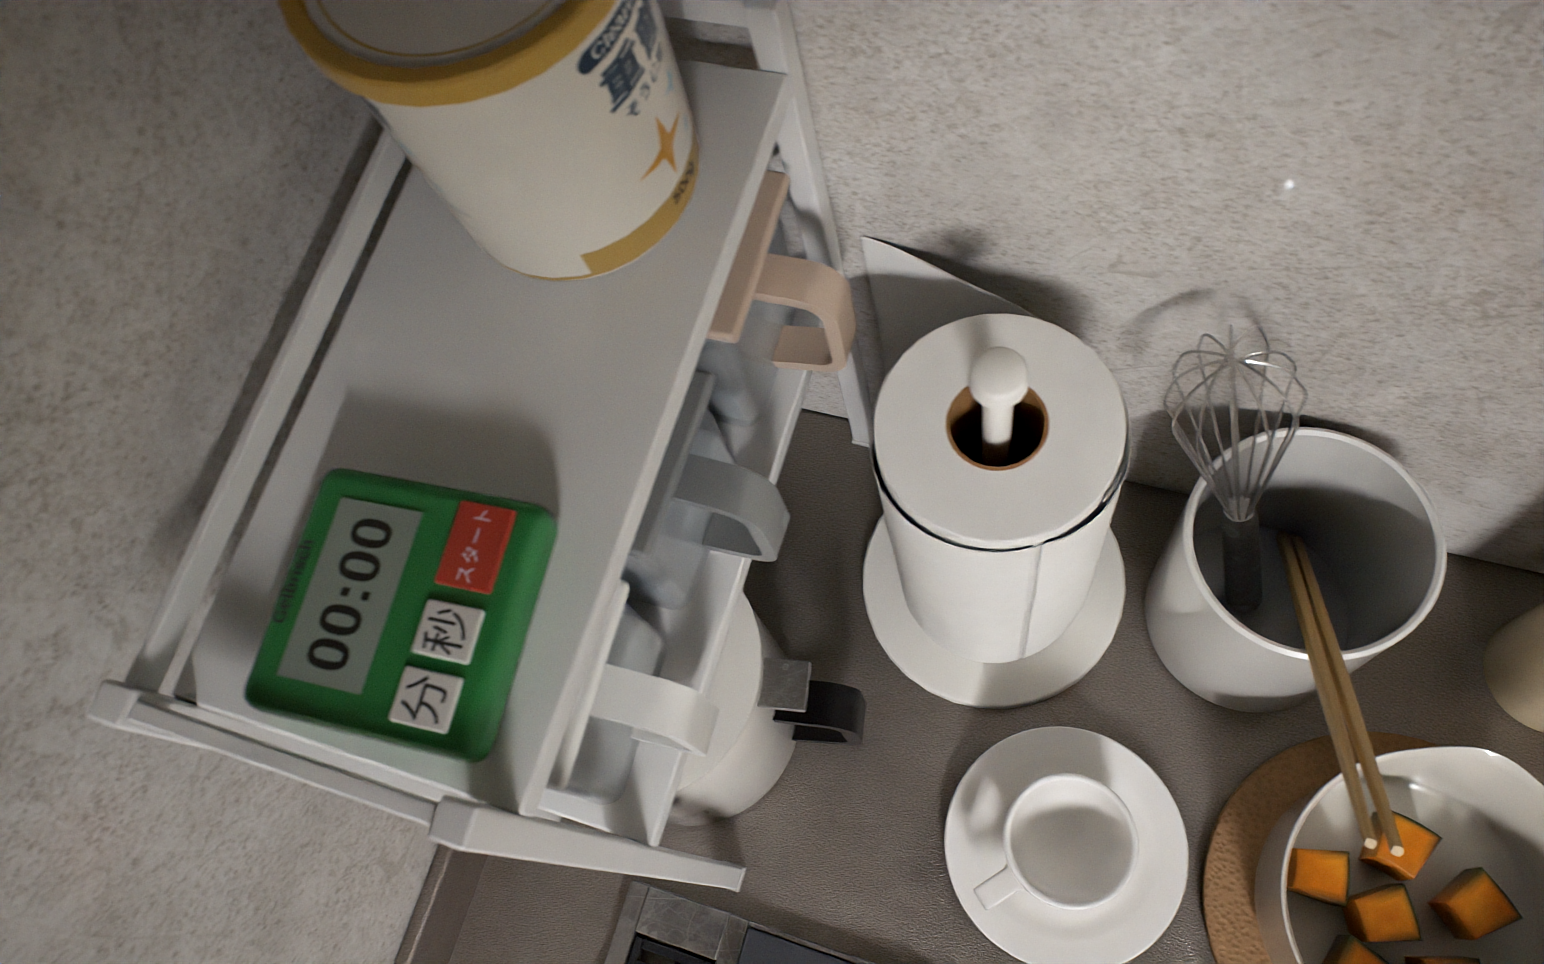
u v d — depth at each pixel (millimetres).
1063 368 477
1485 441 528
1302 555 624
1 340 323
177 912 449
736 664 550
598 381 382
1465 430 524
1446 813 598
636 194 363
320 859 536
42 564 353
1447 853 591
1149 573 678
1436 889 587
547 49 291
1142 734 648
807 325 539
